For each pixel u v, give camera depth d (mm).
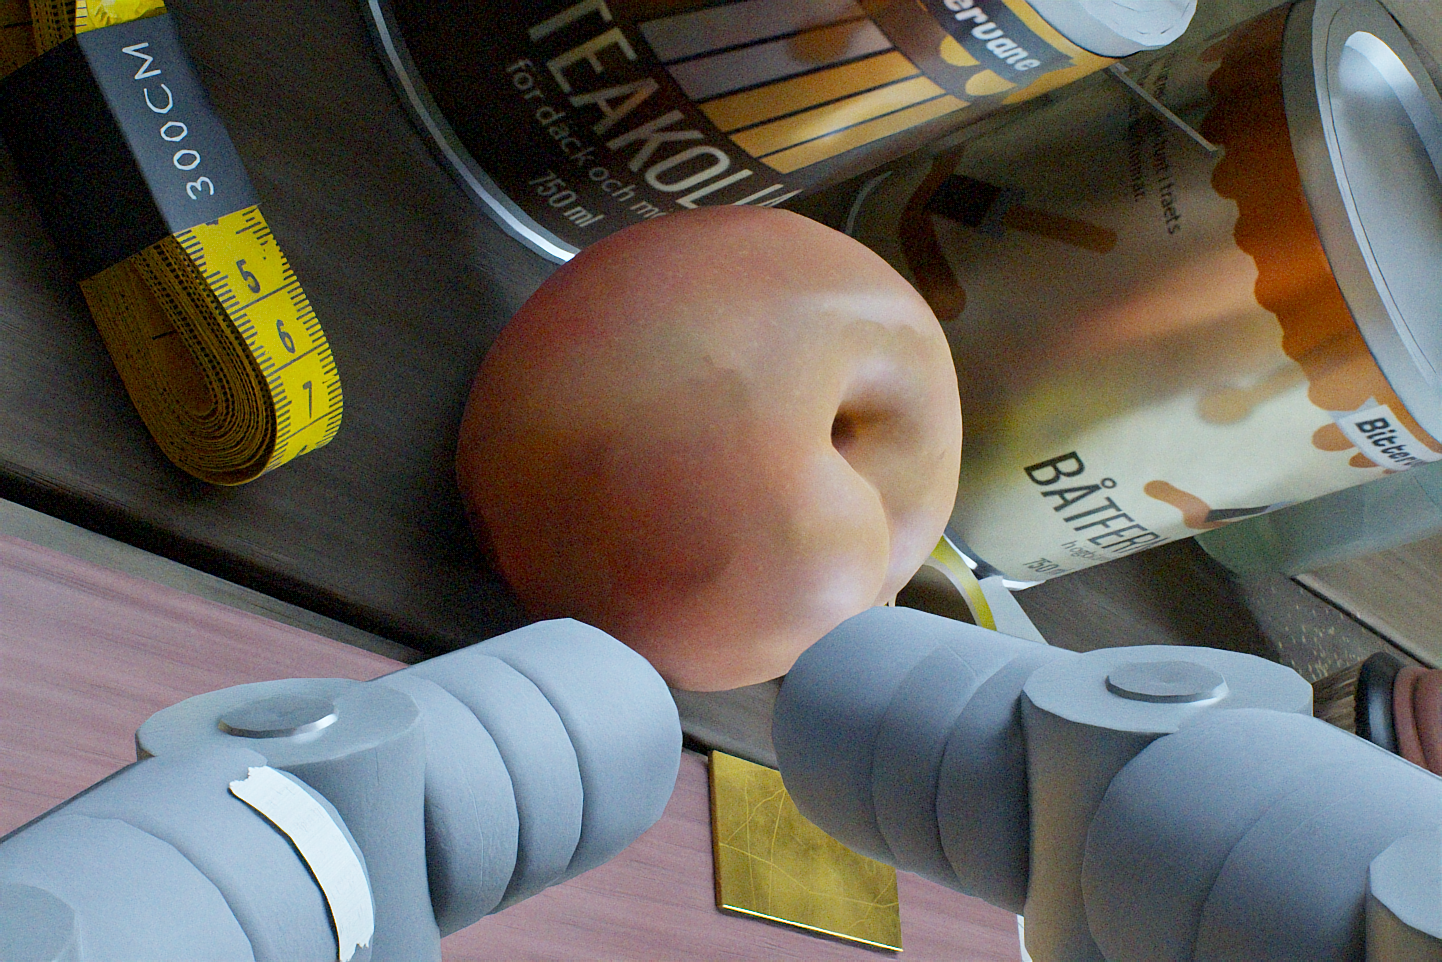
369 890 151
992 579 533
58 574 276
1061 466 500
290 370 338
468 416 380
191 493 348
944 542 489
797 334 360
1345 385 468
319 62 402
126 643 281
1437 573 807
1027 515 513
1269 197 461
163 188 331
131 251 334
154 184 330
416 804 158
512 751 166
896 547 379
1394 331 456
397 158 411
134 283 337
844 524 361
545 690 172
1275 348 467
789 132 403
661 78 396
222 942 136
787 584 360
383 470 384
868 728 170
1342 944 126
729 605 360
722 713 441
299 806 148
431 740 162
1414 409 470
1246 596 664
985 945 420
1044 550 523
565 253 437
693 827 361
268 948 140
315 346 346
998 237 498
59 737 269
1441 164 530
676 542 356
